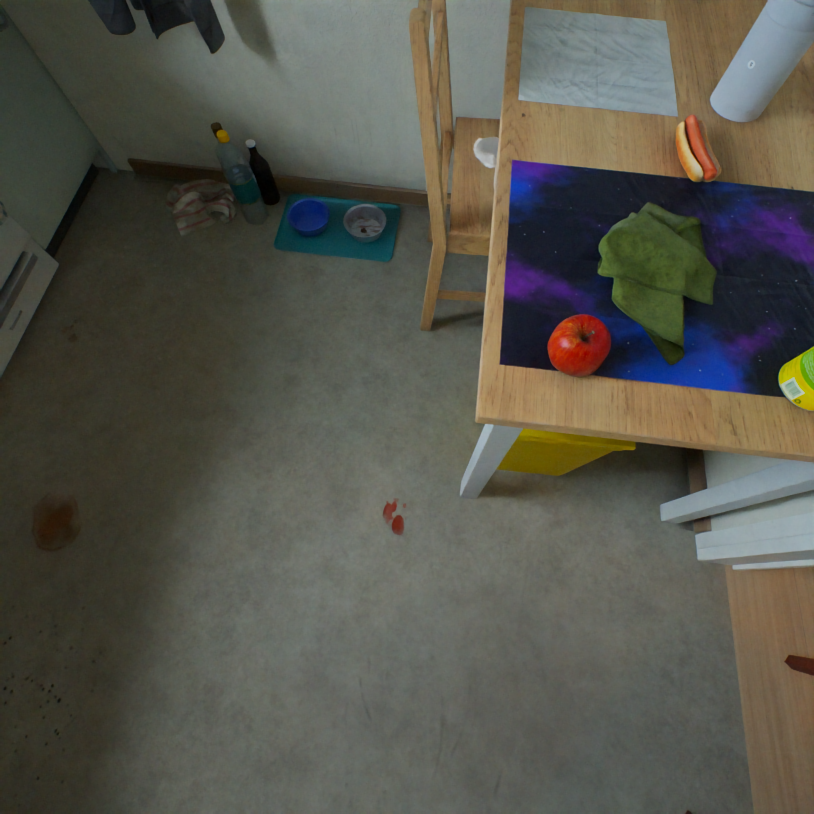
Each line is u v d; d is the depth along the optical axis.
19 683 1.105
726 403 0.606
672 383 0.614
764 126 0.807
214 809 1.027
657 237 0.666
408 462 1.334
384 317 1.514
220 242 1.609
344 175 1.629
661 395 0.608
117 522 1.250
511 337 0.634
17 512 1.253
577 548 1.257
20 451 1.315
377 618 1.179
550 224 0.710
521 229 0.705
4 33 1.251
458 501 1.296
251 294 1.533
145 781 1.042
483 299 1.333
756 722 1.117
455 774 1.062
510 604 1.200
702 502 1.106
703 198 0.739
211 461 1.320
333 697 1.112
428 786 1.053
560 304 0.656
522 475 1.329
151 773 1.048
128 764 1.053
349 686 1.122
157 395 1.390
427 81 0.762
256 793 1.039
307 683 1.122
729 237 0.710
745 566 1.200
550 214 0.718
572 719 1.109
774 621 1.202
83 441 1.331
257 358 1.446
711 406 0.604
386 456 1.339
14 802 1.022
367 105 1.380
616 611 1.201
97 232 1.611
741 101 0.781
